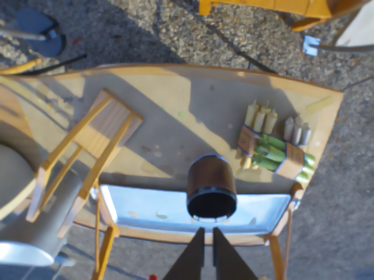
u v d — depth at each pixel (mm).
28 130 351
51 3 737
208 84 293
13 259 294
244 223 485
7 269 3174
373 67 837
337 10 483
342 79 876
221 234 144
